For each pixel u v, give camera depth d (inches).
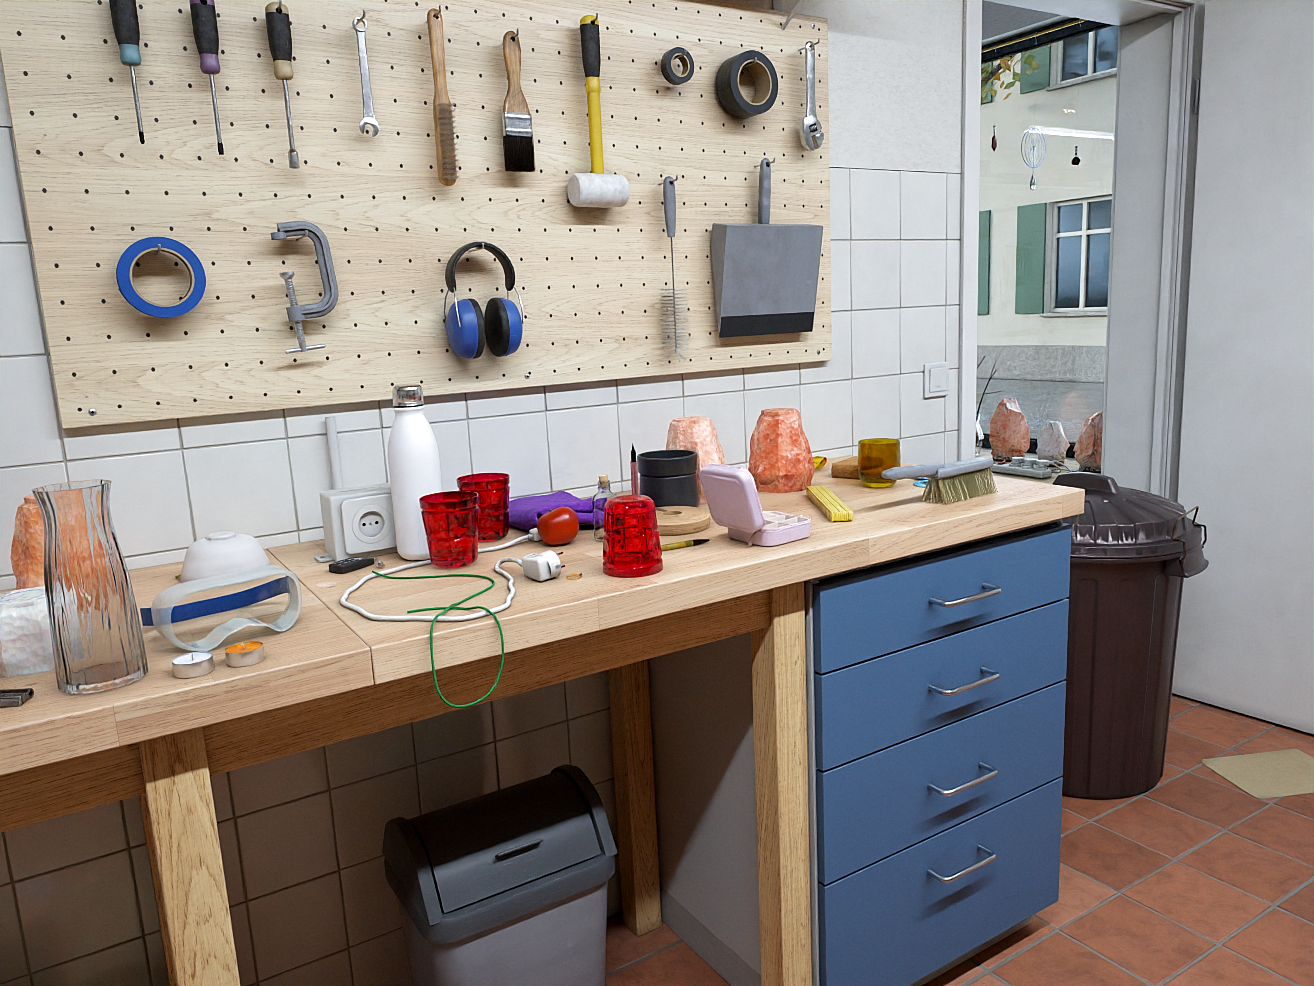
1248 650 109.23
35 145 51.30
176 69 54.28
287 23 55.30
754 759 64.10
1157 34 108.18
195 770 39.67
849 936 61.46
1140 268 113.64
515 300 66.99
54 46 51.16
